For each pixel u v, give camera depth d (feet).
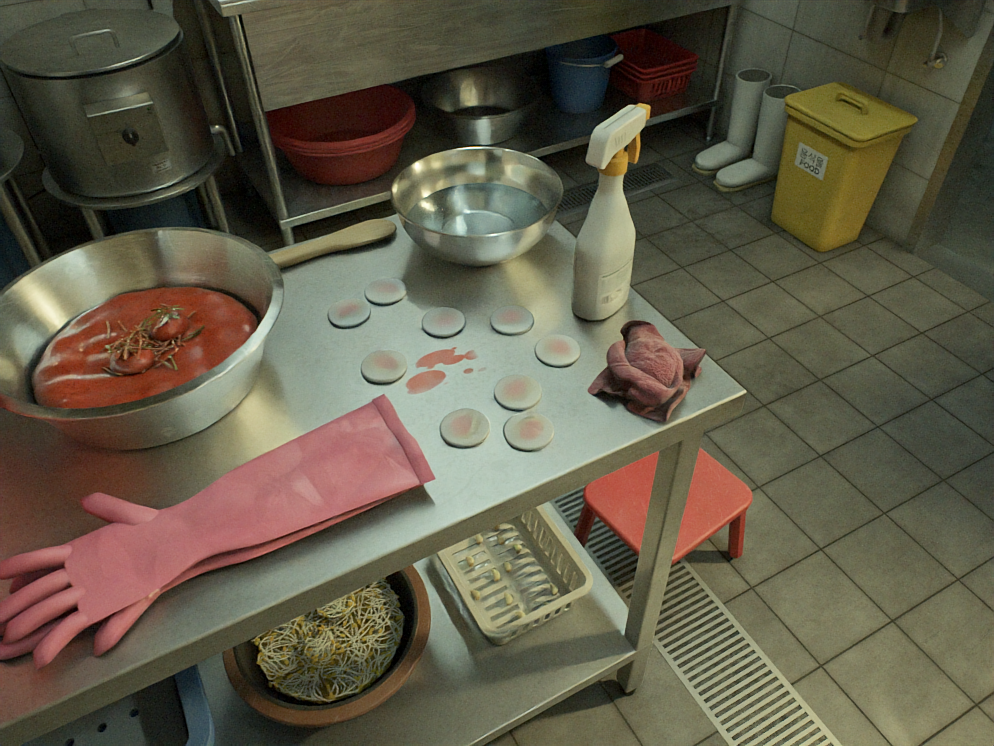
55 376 2.935
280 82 7.105
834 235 8.345
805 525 5.922
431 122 9.572
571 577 4.710
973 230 8.759
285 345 3.293
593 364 3.182
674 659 5.173
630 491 5.264
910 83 7.788
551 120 9.567
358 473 2.647
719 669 5.115
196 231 3.280
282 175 8.684
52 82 6.349
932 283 8.066
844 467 6.323
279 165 8.848
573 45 9.800
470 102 9.773
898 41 7.746
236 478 2.616
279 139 8.044
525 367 3.174
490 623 4.656
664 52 10.250
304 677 4.125
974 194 9.309
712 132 10.262
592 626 4.641
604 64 9.142
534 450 2.845
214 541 2.461
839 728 4.832
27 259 7.149
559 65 9.275
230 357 2.706
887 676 5.066
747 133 9.604
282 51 6.947
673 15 8.765
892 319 7.658
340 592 2.549
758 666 5.130
